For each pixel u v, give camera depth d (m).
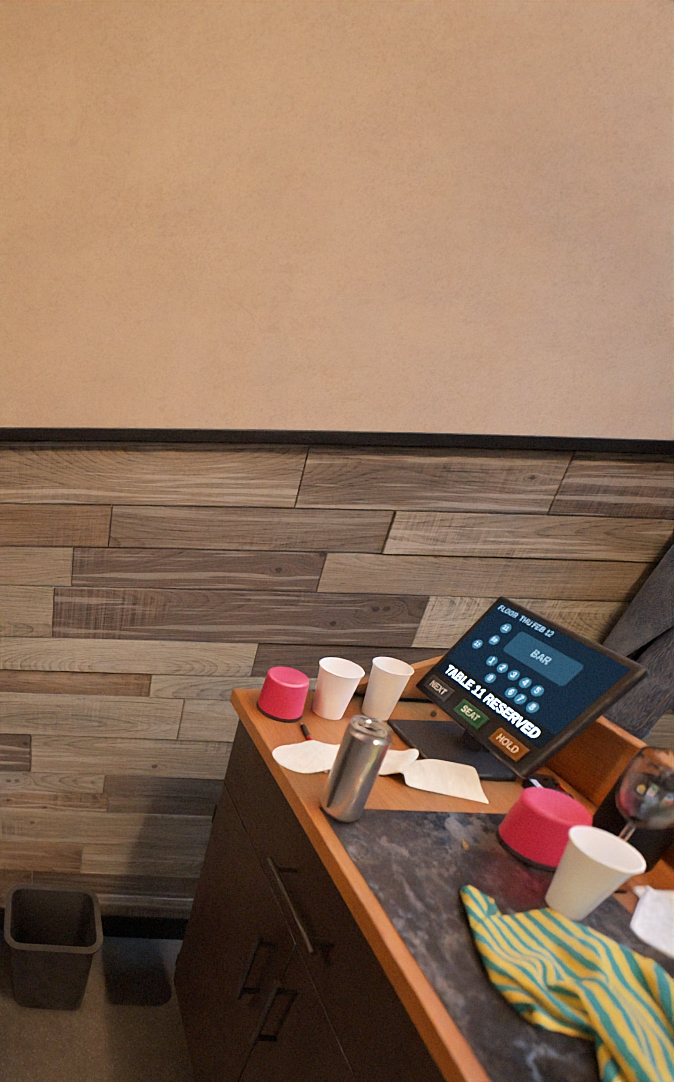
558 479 1.038
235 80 0.817
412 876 0.683
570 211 0.854
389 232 0.890
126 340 0.996
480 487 1.057
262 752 0.951
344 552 1.147
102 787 1.487
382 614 1.194
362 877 0.685
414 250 0.898
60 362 1.021
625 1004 0.504
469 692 0.895
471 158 0.836
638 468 1.015
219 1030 1.161
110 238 0.925
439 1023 0.527
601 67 0.771
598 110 0.794
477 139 0.824
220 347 0.990
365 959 0.669
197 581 1.194
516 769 0.781
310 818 0.782
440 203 0.866
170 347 0.996
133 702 1.350
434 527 1.097
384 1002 0.630
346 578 1.165
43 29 0.807
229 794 1.154
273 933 0.925
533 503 1.063
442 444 1.013
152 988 1.623
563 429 1.005
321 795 0.820
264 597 1.196
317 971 0.780
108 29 0.801
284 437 1.030
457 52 0.780
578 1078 0.440
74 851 1.606
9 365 1.030
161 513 1.131
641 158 0.814
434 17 0.764
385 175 0.856
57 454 1.090
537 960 0.559
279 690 0.977
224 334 0.980
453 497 1.070
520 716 0.804
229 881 1.135
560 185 0.840
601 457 1.012
